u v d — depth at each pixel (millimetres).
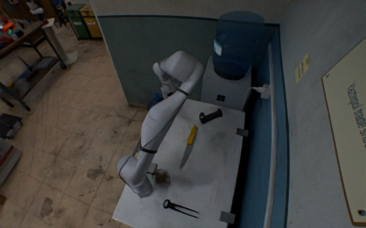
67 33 4021
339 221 287
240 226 878
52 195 1880
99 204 1789
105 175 1939
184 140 1050
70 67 3124
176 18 1149
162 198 902
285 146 591
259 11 947
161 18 1182
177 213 860
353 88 330
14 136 2410
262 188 730
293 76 622
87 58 3201
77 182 1930
